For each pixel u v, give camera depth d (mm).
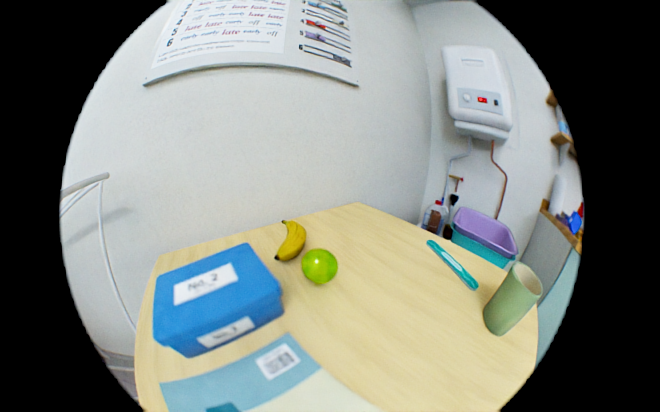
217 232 346
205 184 292
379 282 224
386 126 553
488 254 350
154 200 216
